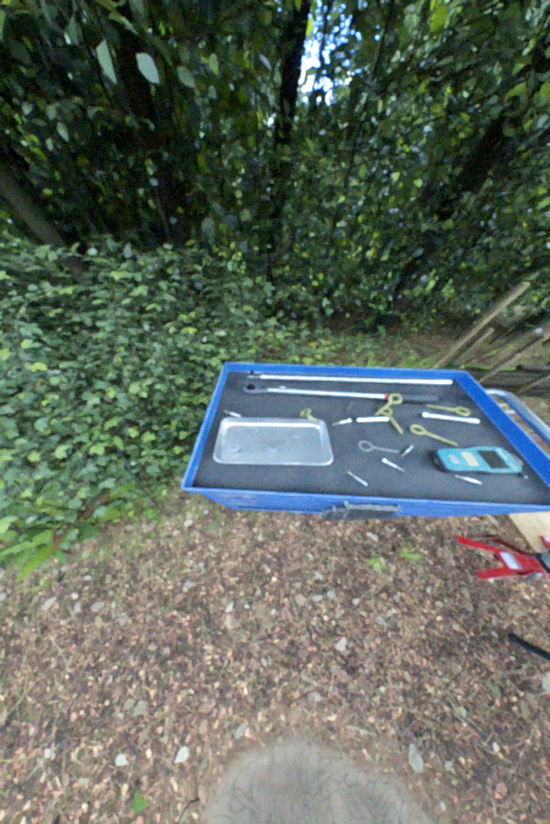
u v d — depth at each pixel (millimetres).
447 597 895
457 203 1317
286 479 426
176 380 1081
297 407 566
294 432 476
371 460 458
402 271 1898
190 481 413
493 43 830
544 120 619
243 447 466
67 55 1020
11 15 682
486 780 618
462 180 1376
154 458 1140
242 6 710
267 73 1427
